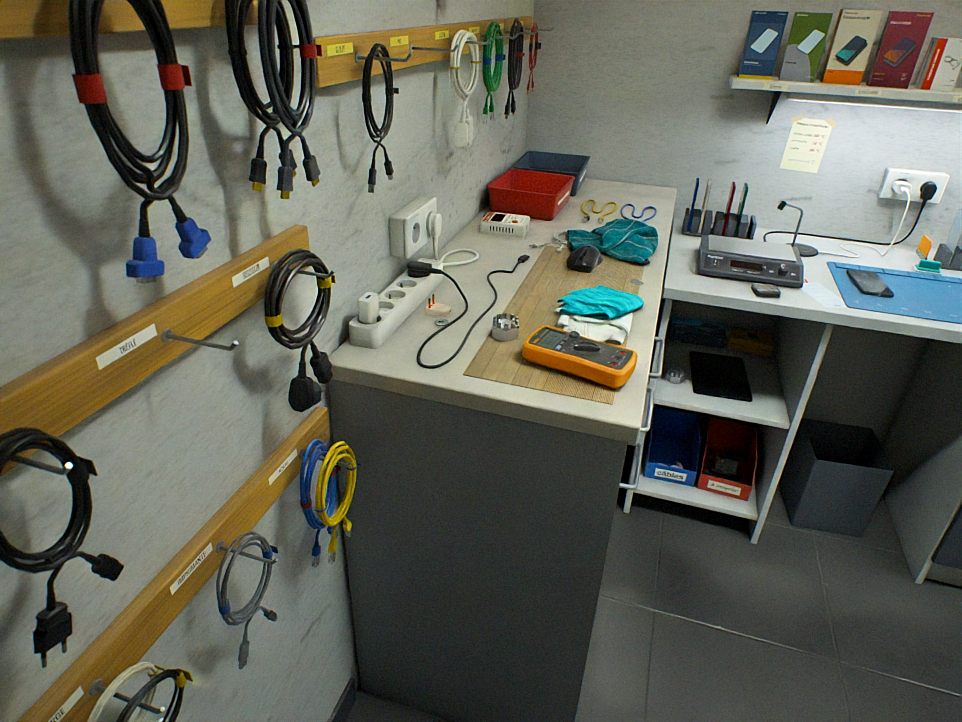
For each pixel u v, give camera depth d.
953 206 1.788
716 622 1.634
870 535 1.916
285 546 1.005
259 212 0.788
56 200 0.524
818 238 1.897
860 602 1.701
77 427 0.584
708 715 1.422
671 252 1.758
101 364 0.570
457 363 1.012
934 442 1.797
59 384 0.533
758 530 1.845
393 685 1.400
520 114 1.958
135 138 0.589
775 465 1.742
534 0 1.875
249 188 0.761
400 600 1.243
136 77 0.578
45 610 0.525
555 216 1.673
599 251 1.430
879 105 1.607
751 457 1.973
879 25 1.649
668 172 1.985
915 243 1.862
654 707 1.434
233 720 0.946
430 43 1.147
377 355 1.027
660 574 1.765
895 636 1.613
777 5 1.697
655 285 1.307
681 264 1.681
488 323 1.137
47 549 0.519
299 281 0.906
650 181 2.015
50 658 0.601
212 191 0.701
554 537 1.031
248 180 0.757
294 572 1.051
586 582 1.057
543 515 1.015
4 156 0.477
